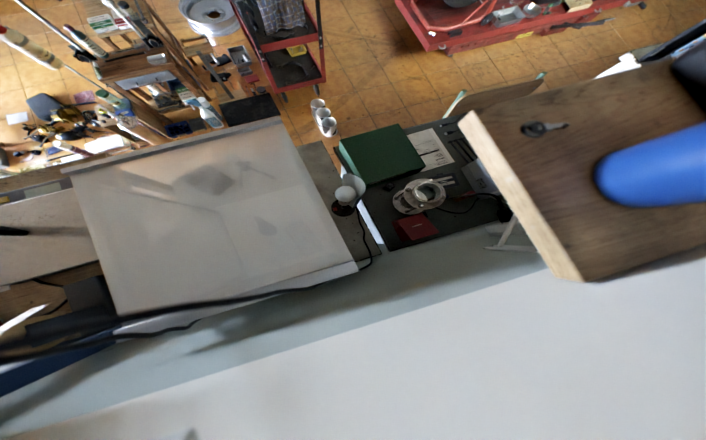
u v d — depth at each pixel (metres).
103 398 0.197
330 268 0.272
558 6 1.469
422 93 1.570
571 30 1.682
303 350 0.179
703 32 0.520
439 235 0.660
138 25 0.970
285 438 0.098
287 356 0.176
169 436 0.088
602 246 0.157
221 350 0.233
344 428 0.095
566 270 0.161
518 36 1.611
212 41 1.594
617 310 0.120
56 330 0.075
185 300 0.274
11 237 0.416
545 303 0.147
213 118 1.385
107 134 1.468
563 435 0.069
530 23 1.460
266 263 0.283
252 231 0.289
